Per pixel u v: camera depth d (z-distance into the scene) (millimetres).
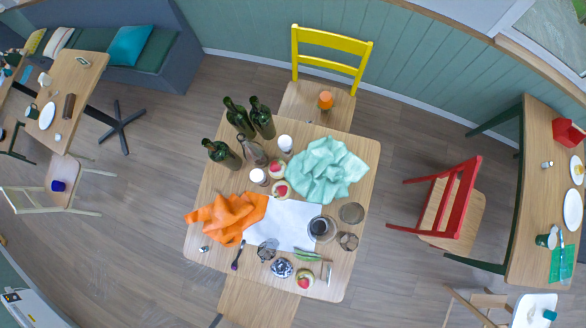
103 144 1838
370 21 1145
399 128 1791
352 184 976
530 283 847
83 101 1098
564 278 825
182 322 1553
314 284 907
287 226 951
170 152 1802
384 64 1468
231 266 902
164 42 1477
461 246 1185
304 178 976
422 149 1757
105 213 1722
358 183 976
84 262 1640
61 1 1236
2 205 1756
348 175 959
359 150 1000
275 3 1206
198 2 1303
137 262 1644
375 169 984
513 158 1721
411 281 1579
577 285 1420
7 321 879
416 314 1526
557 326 1353
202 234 952
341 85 1865
